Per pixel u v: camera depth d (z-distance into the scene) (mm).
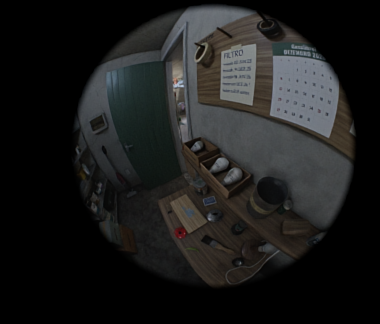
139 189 1529
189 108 655
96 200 574
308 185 186
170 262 556
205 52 264
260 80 209
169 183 1759
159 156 1476
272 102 210
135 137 1098
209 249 358
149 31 358
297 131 192
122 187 1370
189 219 516
